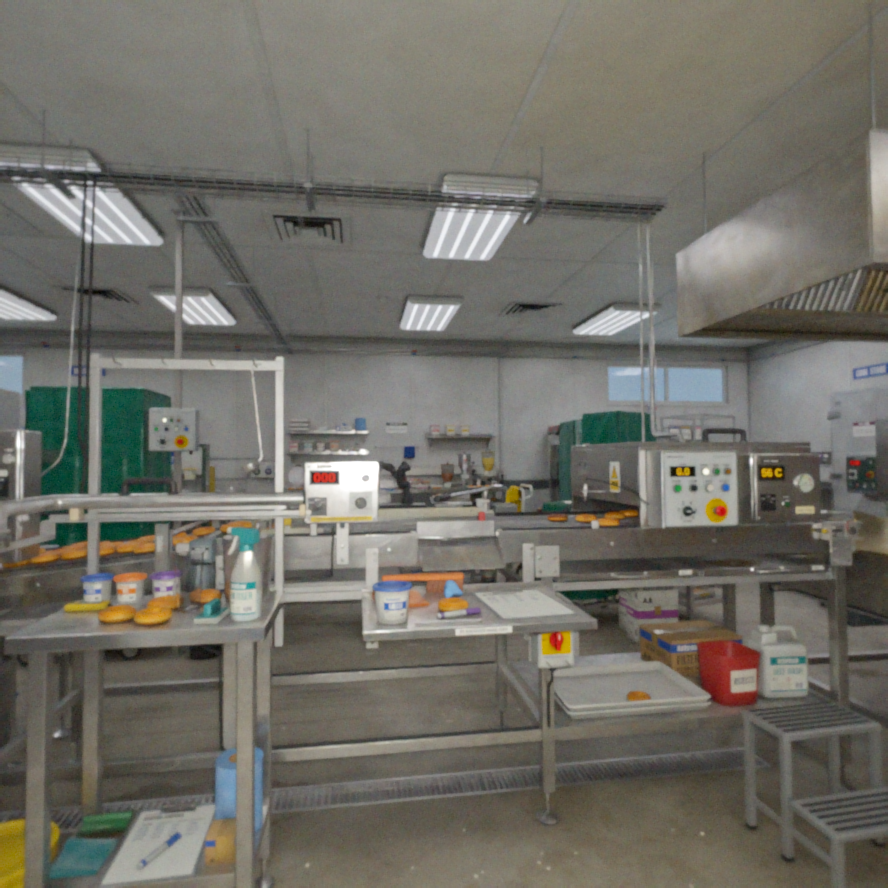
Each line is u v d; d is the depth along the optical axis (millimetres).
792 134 3017
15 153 3069
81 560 1981
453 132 2979
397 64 2463
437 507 2876
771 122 2908
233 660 1906
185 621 1486
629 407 8644
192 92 2642
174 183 2945
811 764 2410
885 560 2340
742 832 1976
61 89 2615
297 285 5577
